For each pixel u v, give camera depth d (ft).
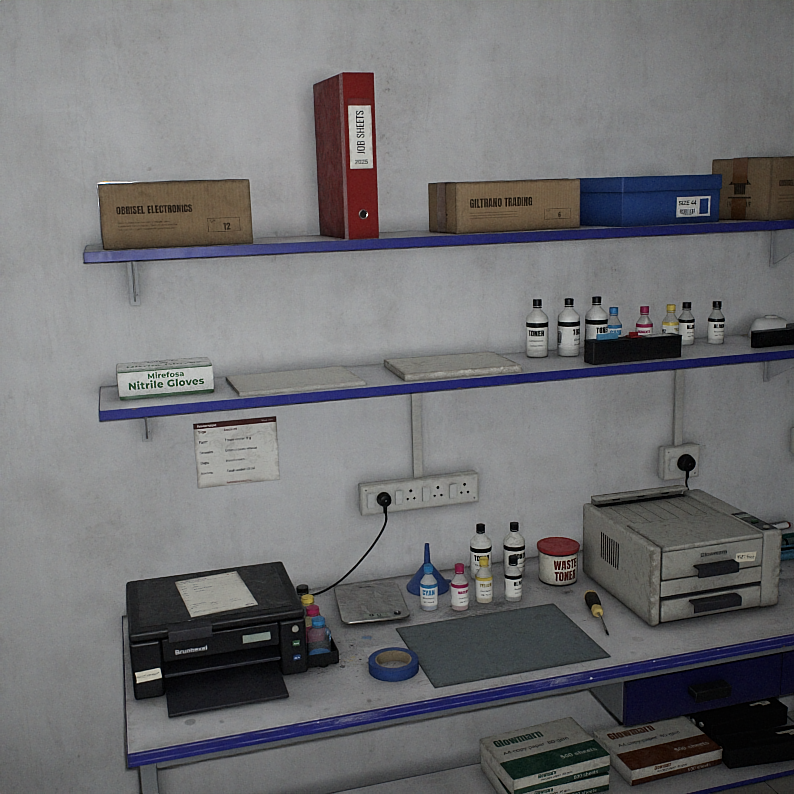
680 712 7.482
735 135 8.860
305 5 7.575
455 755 9.339
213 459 8.085
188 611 6.947
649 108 8.568
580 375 7.862
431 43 7.911
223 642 6.823
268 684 6.856
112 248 6.777
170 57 7.374
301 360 8.133
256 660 6.924
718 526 7.899
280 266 7.926
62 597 7.963
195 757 6.418
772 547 7.773
